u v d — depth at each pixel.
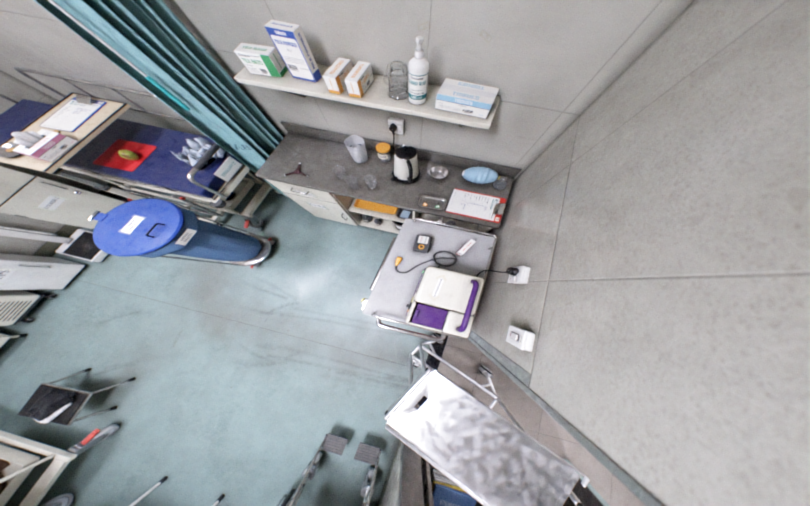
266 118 1.215
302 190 1.279
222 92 0.910
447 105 0.713
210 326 1.684
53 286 1.681
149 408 1.500
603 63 0.601
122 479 1.372
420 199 1.124
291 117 1.155
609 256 0.409
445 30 0.611
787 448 0.173
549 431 1.496
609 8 0.496
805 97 0.241
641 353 0.297
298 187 1.242
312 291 1.788
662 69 0.466
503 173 1.185
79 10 0.565
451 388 0.807
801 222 0.210
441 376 0.819
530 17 0.543
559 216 0.632
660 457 0.240
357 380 1.579
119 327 1.670
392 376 1.591
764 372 0.197
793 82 0.255
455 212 1.117
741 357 0.213
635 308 0.327
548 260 0.598
